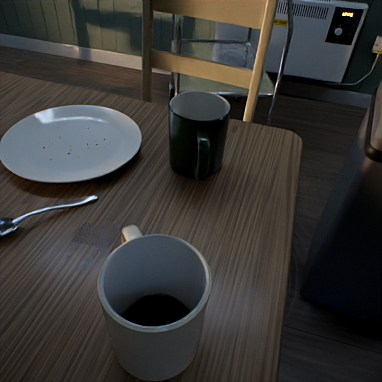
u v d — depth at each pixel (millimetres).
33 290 340
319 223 1324
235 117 2108
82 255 374
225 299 344
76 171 466
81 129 543
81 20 2433
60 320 319
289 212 440
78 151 500
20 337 306
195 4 930
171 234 402
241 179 484
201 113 492
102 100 630
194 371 293
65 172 463
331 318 1156
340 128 2073
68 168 471
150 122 584
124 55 2513
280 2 1938
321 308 1181
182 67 1036
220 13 920
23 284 345
